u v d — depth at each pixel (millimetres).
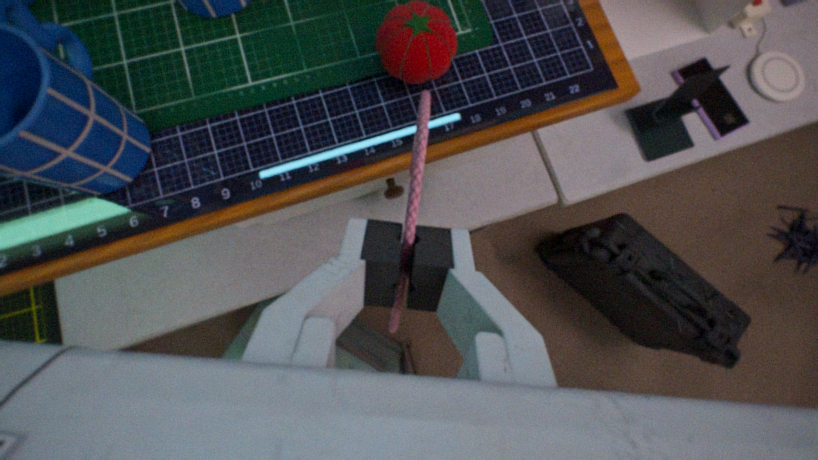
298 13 313
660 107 533
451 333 84
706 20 621
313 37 310
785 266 1331
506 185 560
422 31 267
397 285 96
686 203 1354
